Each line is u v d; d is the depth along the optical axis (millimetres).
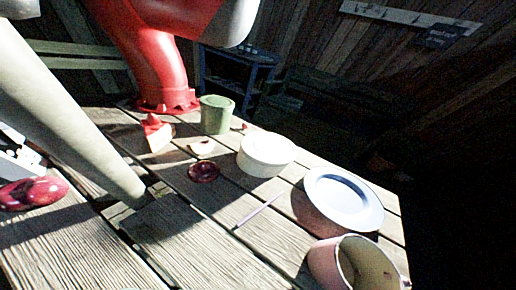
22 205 177
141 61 348
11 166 200
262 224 253
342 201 329
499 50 967
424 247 1011
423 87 1244
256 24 1626
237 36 269
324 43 1415
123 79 1409
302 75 1599
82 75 1193
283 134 1816
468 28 957
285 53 1645
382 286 180
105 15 258
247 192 309
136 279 171
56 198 197
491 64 1012
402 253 269
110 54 759
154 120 297
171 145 353
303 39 1484
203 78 1950
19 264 160
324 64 1515
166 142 349
